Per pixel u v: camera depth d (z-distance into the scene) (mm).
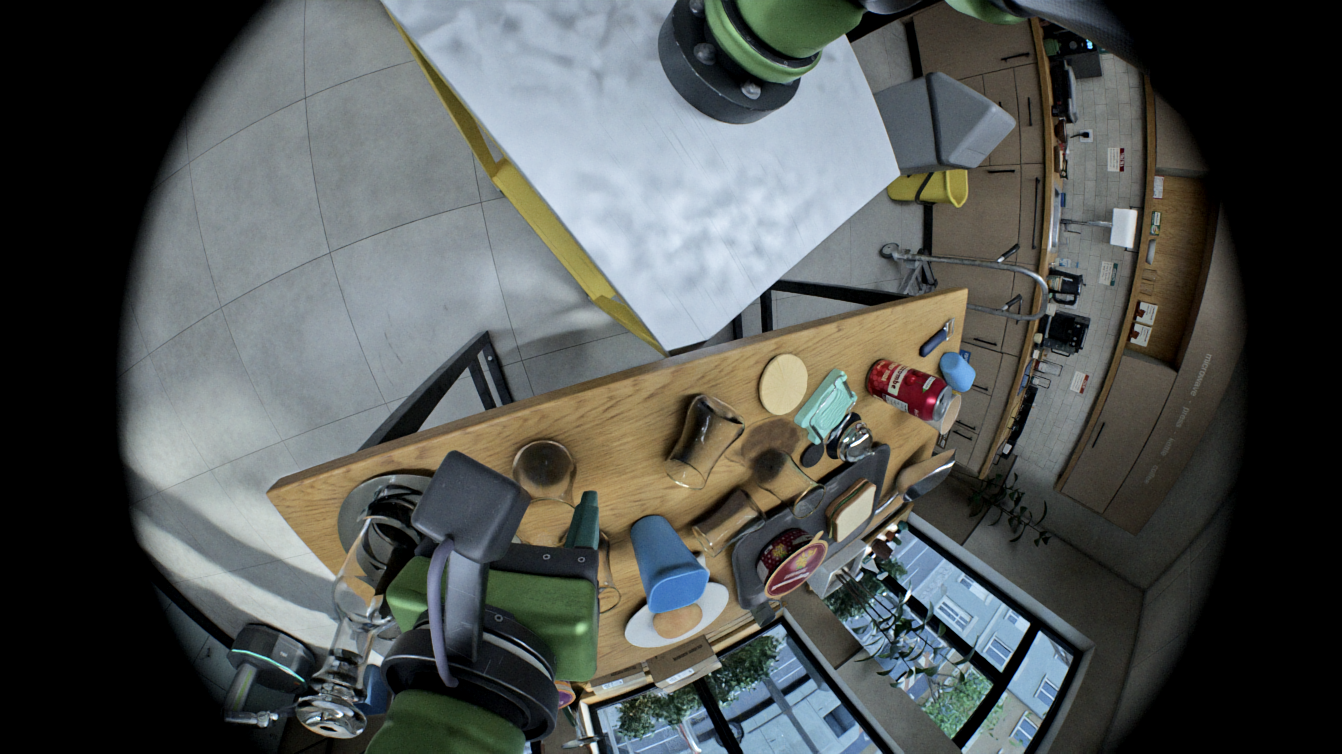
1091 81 567
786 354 344
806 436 424
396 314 838
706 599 469
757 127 309
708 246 342
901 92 805
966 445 1873
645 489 337
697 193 314
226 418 555
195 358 432
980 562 1649
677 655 1339
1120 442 952
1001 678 972
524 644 85
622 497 328
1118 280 909
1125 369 894
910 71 1301
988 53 825
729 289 373
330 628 971
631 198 290
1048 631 1046
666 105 264
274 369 646
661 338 359
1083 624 874
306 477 177
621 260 309
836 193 387
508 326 1032
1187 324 545
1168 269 598
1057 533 1493
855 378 429
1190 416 529
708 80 230
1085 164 854
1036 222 1062
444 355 961
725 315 383
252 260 501
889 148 399
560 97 223
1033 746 546
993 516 1929
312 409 762
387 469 212
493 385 1075
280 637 753
